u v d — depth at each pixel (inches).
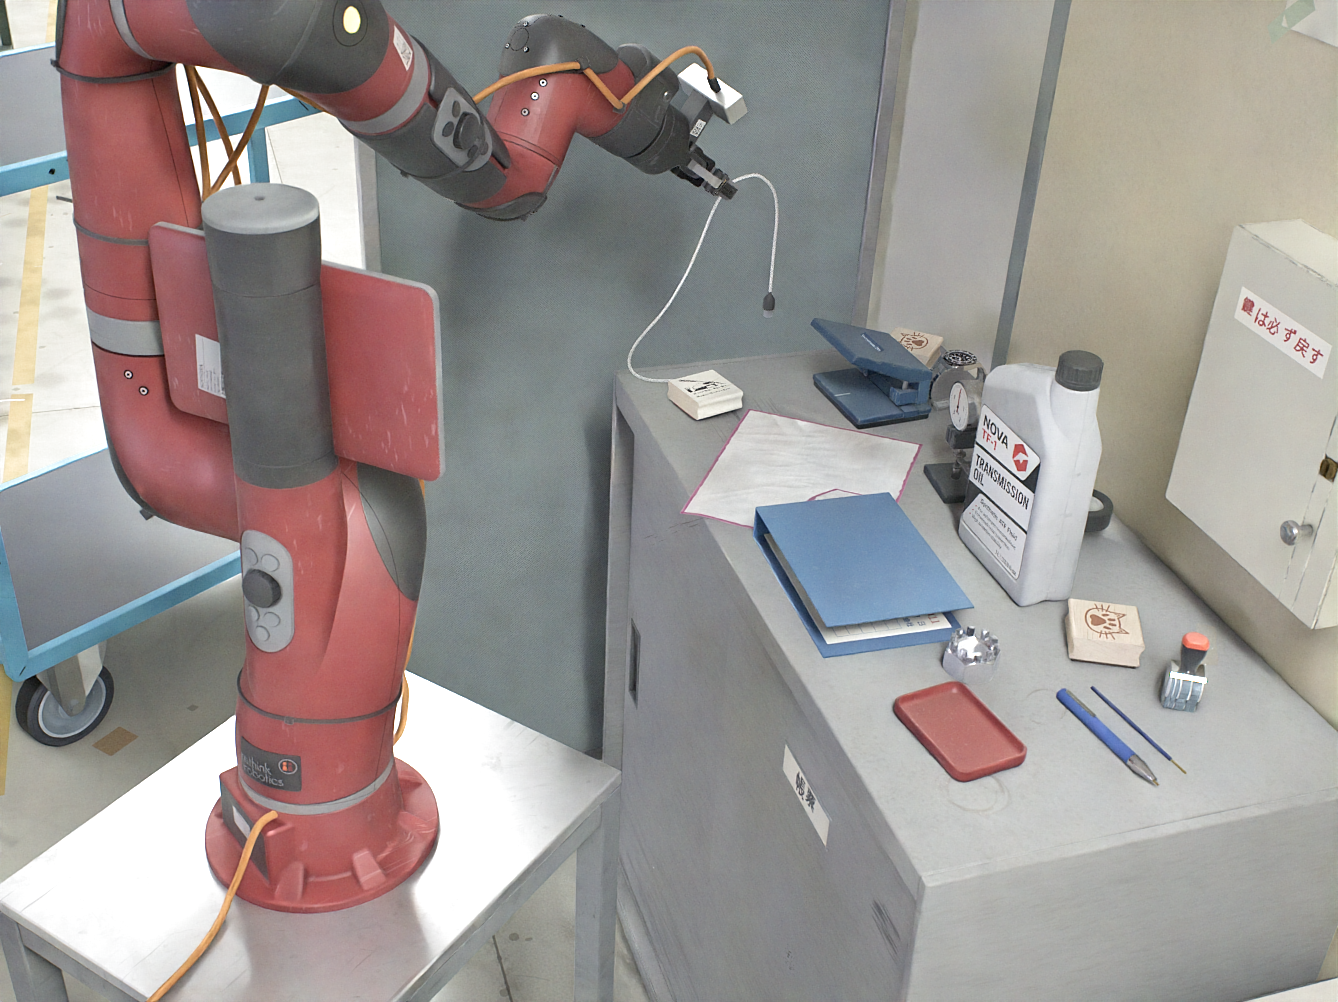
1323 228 51.97
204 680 108.78
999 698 54.78
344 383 45.46
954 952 49.05
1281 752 52.95
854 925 53.88
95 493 111.07
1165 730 53.68
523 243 77.77
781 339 85.56
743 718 63.10
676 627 73.98
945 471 67.39
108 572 102.80
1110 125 63.05
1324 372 48.90
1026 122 69.24
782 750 58.93
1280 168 53.63
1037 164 68.64
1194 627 59.03
